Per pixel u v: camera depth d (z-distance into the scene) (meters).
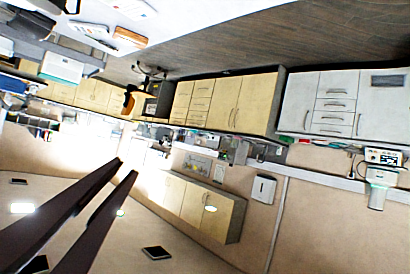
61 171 5.728
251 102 2.836
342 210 2.418
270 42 2.245
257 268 2.968
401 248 1.999
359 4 1.400
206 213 3.367
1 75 2.396
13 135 4.889
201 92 3.562
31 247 0.063
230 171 3.618
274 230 2.901
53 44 0.978
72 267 0.066
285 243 2.788
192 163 4.261
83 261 0.069
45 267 2.090
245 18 1.941
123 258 2.767
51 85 4.883
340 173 2.521
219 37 2.376
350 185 2.366
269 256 2.868
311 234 2.595
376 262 2.084
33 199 3.729
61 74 1.115
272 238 2.922
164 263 2.902
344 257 2.276
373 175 1.936
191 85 3.781
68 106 5.324
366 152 1.949
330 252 2.393
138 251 3.054
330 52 2.139
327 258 2.397
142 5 0.592
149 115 4.950
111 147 6.568
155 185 4.425
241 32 2.183
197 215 3.486
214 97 3.328
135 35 0.803
